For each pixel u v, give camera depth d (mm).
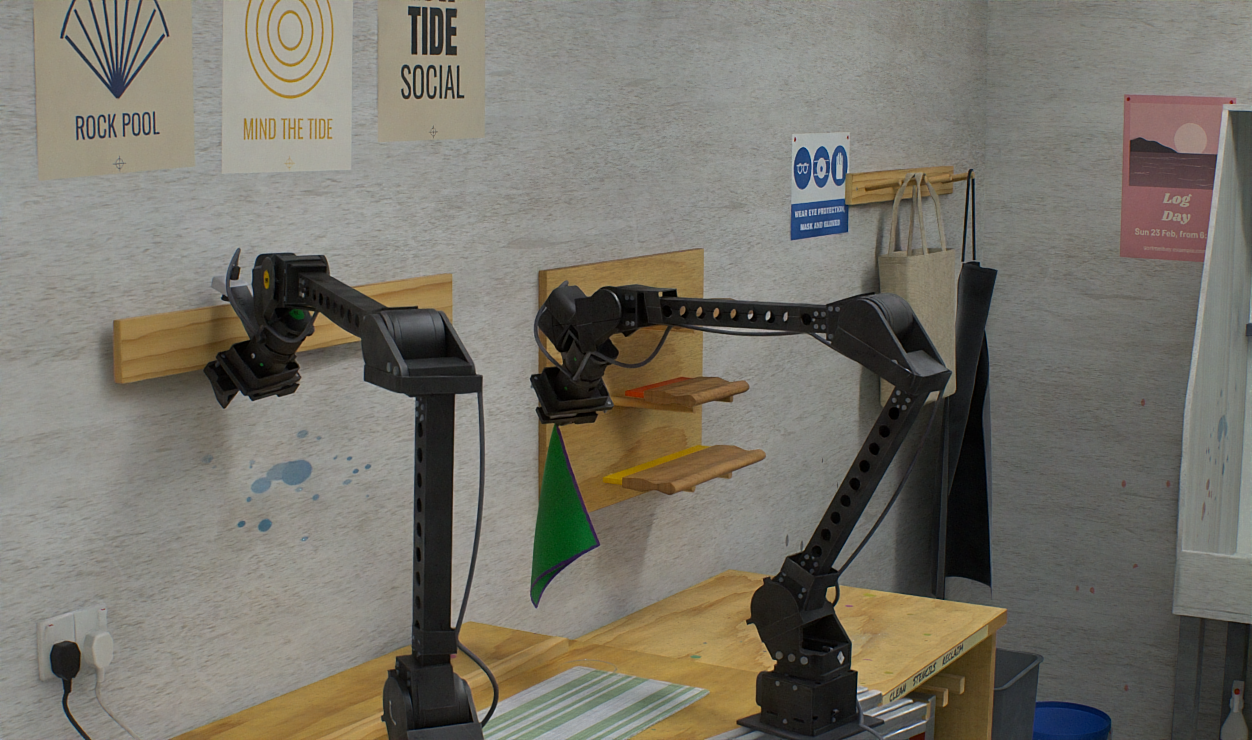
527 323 3239
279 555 2728
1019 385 5110
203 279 2549
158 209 2464
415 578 2042
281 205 2674
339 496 2837
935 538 4807
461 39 3009
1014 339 5103
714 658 3303
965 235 4724
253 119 2607
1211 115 4752
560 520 2748
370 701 2706
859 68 4335
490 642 3006
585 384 2659
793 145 4064
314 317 2401
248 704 2691
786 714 2452
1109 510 5018
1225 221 4407
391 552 2958
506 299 3179
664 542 3711
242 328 2579
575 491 2753
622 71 3441
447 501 2015
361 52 2799
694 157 3696
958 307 4729
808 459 4253
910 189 4600
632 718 2633
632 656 2937
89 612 2396
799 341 4165
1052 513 5102
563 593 3405
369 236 2852
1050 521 5108
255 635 2694
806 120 4113
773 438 4091
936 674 3572
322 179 2747
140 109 2418
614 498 3497
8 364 2262
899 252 4521
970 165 4993
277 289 2394
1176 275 4851
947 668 3673
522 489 3265
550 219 3275
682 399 3345
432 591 2028
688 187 3684
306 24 2685
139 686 2496
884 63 4456
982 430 4731
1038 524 5127
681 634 3450
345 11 2757
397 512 2964
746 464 3521
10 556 2285
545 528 2755
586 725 2602
